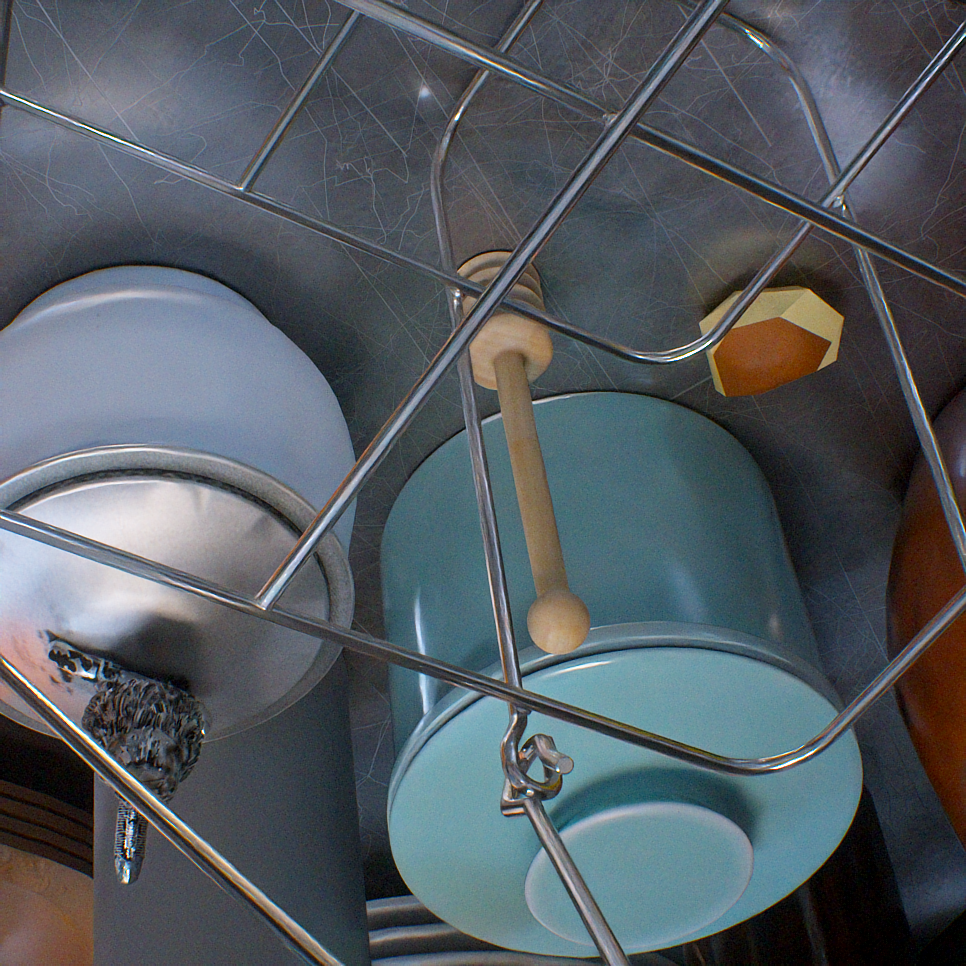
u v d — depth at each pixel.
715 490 0.547
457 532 0.544
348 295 0.536
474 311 0.331
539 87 0.308
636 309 0.547
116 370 0.479
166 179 0.508
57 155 0.501
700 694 0.503
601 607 0.509
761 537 0.547
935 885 0.715
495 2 0.486
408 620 0.546
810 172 0.525
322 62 0.426
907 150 0.523
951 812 0.526
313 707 0.578
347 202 0.518
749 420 0.574
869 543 0.608
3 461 0.474
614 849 0.512
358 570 0.596
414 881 0.539
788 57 0.494
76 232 0.516
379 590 0.602
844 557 0.611
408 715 0.530
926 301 0.554
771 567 0.541
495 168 0.516
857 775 0.531
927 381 0.571
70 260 0.521
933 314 0.557
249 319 0.503
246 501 0.474
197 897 0.524
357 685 0.625
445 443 0.567
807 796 0.530
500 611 0.405
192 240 0.521
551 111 0.507
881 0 0.495
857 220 0.455
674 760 0.513
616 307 0.546
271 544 0.480
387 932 0.650
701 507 0.539
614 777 0.514
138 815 0.480
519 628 0.512
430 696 0.522
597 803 0.512
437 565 0.543
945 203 0.534
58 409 0.476
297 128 0.503
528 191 0.521
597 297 0.543
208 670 0.487
